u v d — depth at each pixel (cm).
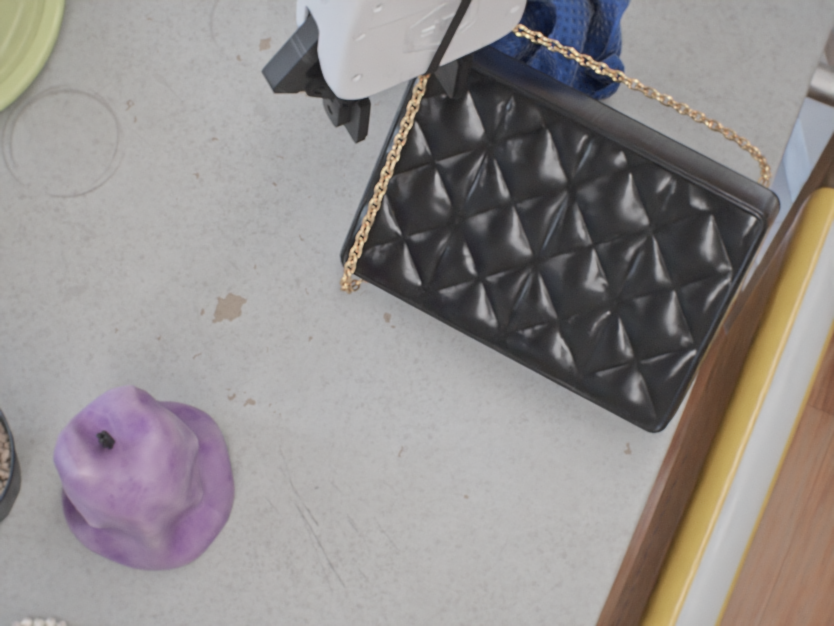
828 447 196.5
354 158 112.4
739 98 112.9
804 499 195.2
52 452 108.6
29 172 112.6
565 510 107.3
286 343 109.9
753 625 192.3
